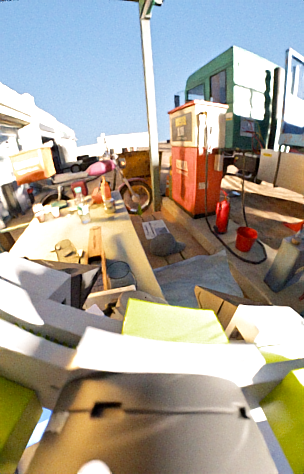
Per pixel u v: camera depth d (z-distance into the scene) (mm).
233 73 2171
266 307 69
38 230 848
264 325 54
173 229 1324
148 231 1312
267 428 132
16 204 3023
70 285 67
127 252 625
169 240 1026
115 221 866
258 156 2526
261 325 54
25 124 3888
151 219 1509
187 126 1577
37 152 1569
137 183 2377
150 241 1198
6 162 4489
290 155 1836
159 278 843
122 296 160
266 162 2316
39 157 1606
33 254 639
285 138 1780
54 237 762
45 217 1016
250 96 2468
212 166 1729
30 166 1615
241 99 2482
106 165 2027
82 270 90
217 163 1664
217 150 1643
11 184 2779
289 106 1617
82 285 85
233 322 68
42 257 618
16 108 2747
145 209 2635
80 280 82
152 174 1723
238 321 65
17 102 2761
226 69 2265
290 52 1158
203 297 113
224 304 83
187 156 1782
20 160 1533
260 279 1097
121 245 668
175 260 996
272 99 2499
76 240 724
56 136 7850
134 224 1447
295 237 805
